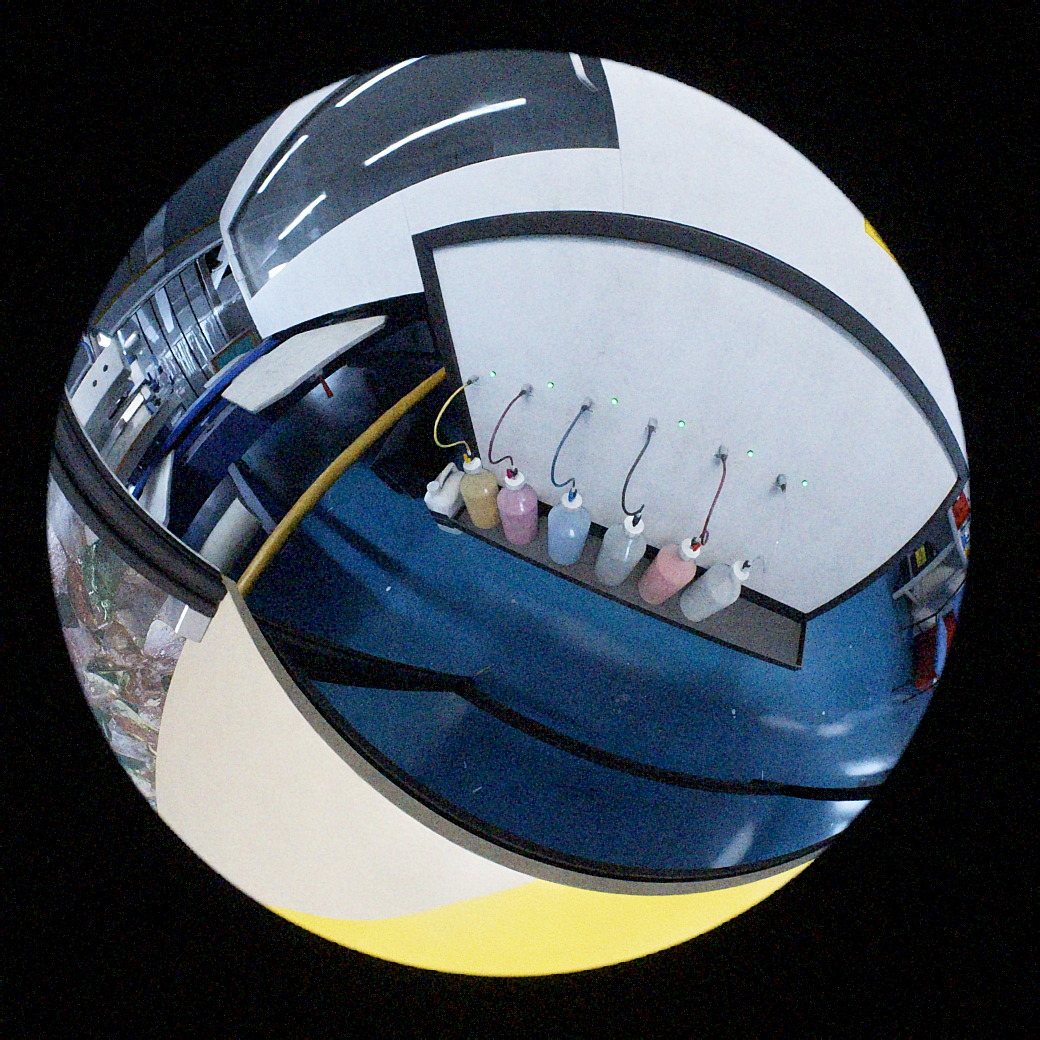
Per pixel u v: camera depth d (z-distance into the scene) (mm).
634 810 511
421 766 683
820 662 595
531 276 383
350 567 1166
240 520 441
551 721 759
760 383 305
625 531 620
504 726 764
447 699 830
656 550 796
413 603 1049
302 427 1996
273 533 502
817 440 283
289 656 160
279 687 101
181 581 100
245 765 66
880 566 252
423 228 347
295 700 102
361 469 1537
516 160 189
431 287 468
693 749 601
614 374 466
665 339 360
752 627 633
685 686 747
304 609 1056
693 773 544
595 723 735
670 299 302
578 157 158
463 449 1517
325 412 2060
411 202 296
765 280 181
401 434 1178
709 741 601
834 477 290
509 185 235
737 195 97
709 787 381
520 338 504
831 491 310
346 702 819
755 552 557
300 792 66
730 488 490
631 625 912
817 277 107
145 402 335
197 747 59
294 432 1978
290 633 207
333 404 2119
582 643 902
